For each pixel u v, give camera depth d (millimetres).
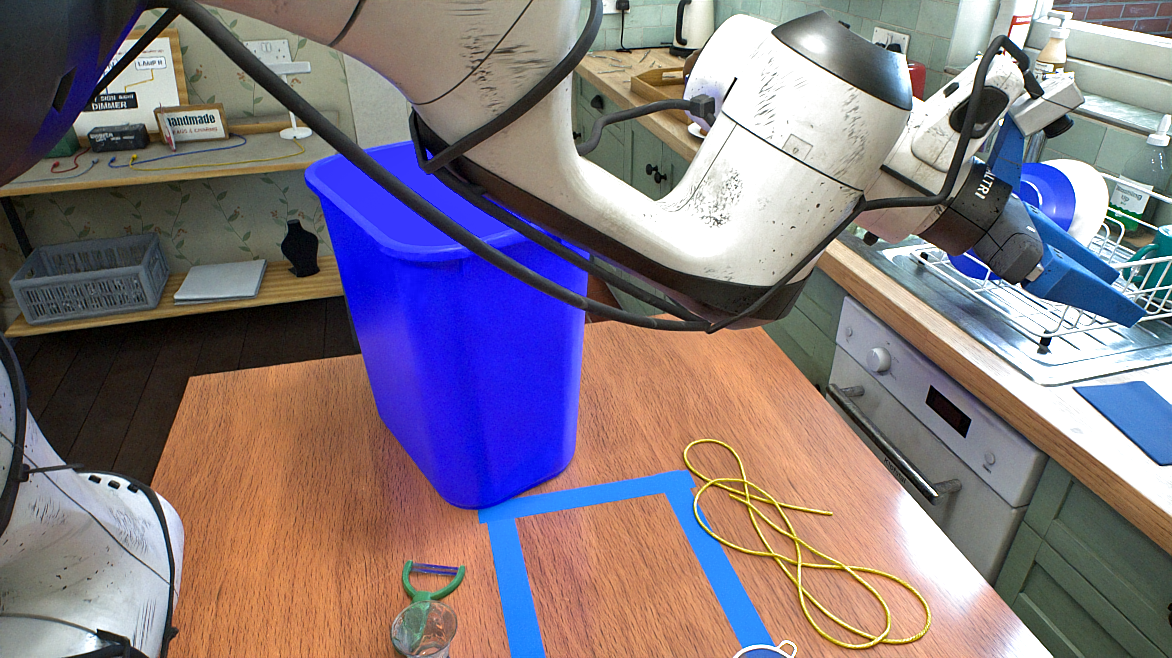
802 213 397
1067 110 433
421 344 778
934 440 1124
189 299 2563
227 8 260
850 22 2099
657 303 403
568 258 366
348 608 803
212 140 2385
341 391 1149
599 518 916
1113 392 922
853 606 802
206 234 2817
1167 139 1250
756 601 808
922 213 463
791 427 1068
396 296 768
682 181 439
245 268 2763
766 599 810
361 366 1209
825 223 406
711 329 429
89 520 344
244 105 2625
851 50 371
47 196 2600
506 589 824
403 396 898
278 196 2818
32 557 327
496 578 837
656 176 2087
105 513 360
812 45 373
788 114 379
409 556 865
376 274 801
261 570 848
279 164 2181
